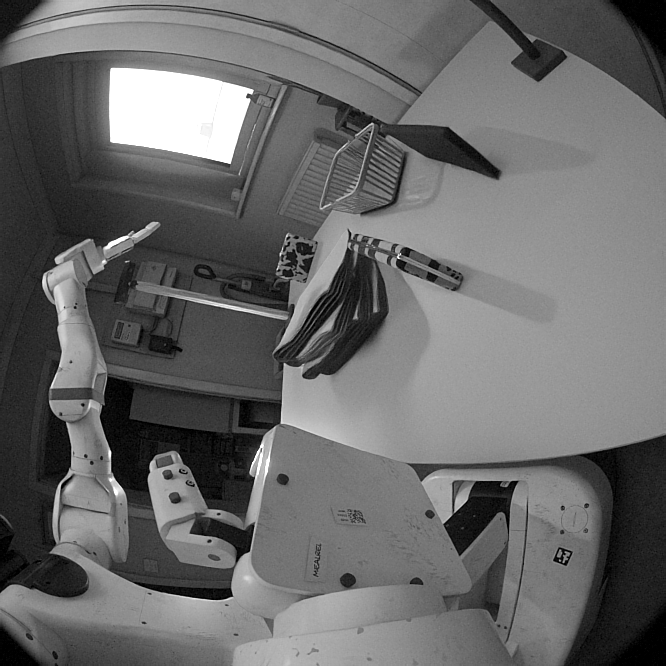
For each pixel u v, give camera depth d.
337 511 0.082
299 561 0.057
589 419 0.130
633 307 0.110
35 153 0.724
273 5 0.268
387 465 0.126
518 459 0.176
